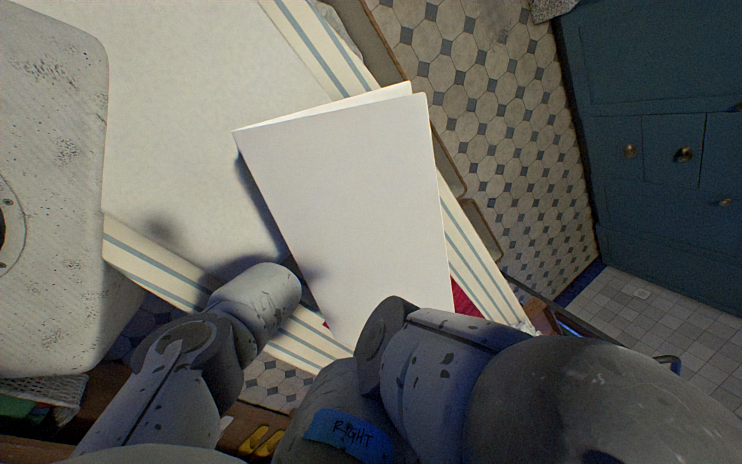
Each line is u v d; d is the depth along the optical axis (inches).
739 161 43.49
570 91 59.68
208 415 2.34
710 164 46.89
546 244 80.02
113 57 8.38
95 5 7.83
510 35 49.82
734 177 45.61
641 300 80.68
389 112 3.82
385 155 4.26
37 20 7.42
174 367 2.44
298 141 5.13
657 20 38.93
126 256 10.60
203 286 12.21
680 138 47.45
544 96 58.39
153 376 2.34
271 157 5.85
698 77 40.07
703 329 69.13
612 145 58.23
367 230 5.51
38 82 7.87
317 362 16.72
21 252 9.10
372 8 39.62
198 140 10.02
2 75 7.56
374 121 4.02
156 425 2.02
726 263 58.70
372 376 1.98
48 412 39.71
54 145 8.49
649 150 53.05
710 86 39.80
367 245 5.79
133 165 9.56
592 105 55.16
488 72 50.96
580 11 44.90
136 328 43.88
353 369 2.28
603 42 45.91
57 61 7.78
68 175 8.88
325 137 4.71
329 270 7.28
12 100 7.81
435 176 3.99
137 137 9.32
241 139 6.07
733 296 63.41
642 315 78.30
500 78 52.46
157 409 2.11
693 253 63.29
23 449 28.78
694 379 64.76
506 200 66.18
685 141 47.20
